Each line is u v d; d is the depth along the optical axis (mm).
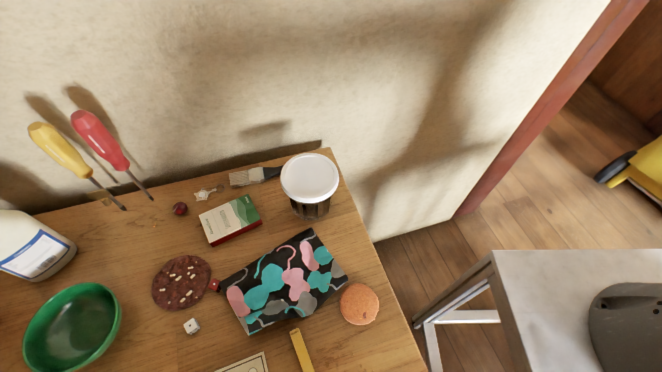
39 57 392
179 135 558
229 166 665
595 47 739
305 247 517
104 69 428
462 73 662
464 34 579
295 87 554
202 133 571
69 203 605
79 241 531
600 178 1472
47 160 514
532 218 1428
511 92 774
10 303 472
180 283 483
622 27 711
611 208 1468
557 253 612
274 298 480
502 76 713
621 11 667
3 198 547
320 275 500
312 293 487
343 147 738
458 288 778
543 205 1470
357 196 958
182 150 588
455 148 911
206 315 468
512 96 790
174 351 440
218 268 509
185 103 510
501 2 547
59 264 494
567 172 1586
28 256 446
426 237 1363
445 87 681
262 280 476
